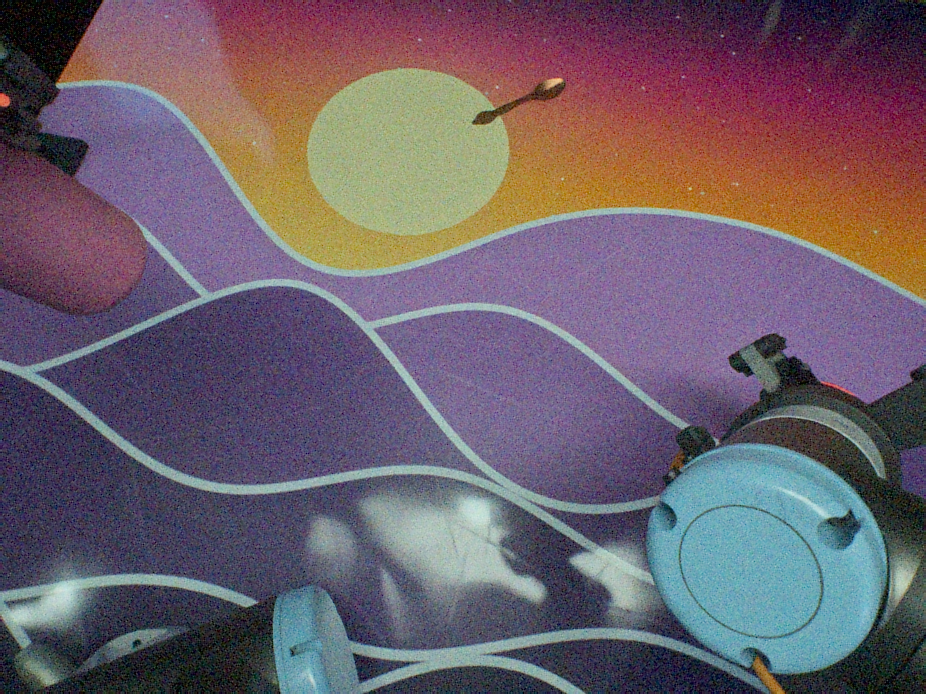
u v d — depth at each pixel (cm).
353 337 54.3
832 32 69.0
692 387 53.4
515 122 63.3
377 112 63.3
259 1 68.5
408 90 64.5
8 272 26.9
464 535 48.4
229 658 28.1
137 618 45.7
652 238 58.7
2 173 24.5
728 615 16.6
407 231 58.3
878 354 54.9
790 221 59.8
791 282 57.4
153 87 63.7
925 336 55.7
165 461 49.9
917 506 17.1
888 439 25.5
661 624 46.5
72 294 29.8
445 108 63.7
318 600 31.4
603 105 64.4
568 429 51.7
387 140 62.1
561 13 69.0
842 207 60.5
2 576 46.5
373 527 48.5
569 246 58.1
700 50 67.5
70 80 63.8
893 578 15.7
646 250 58.2
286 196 59.4
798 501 15.5
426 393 52.6
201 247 57.1
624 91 65.1
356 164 60.9
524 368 53.6
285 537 48.0
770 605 16.0
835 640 15.1
